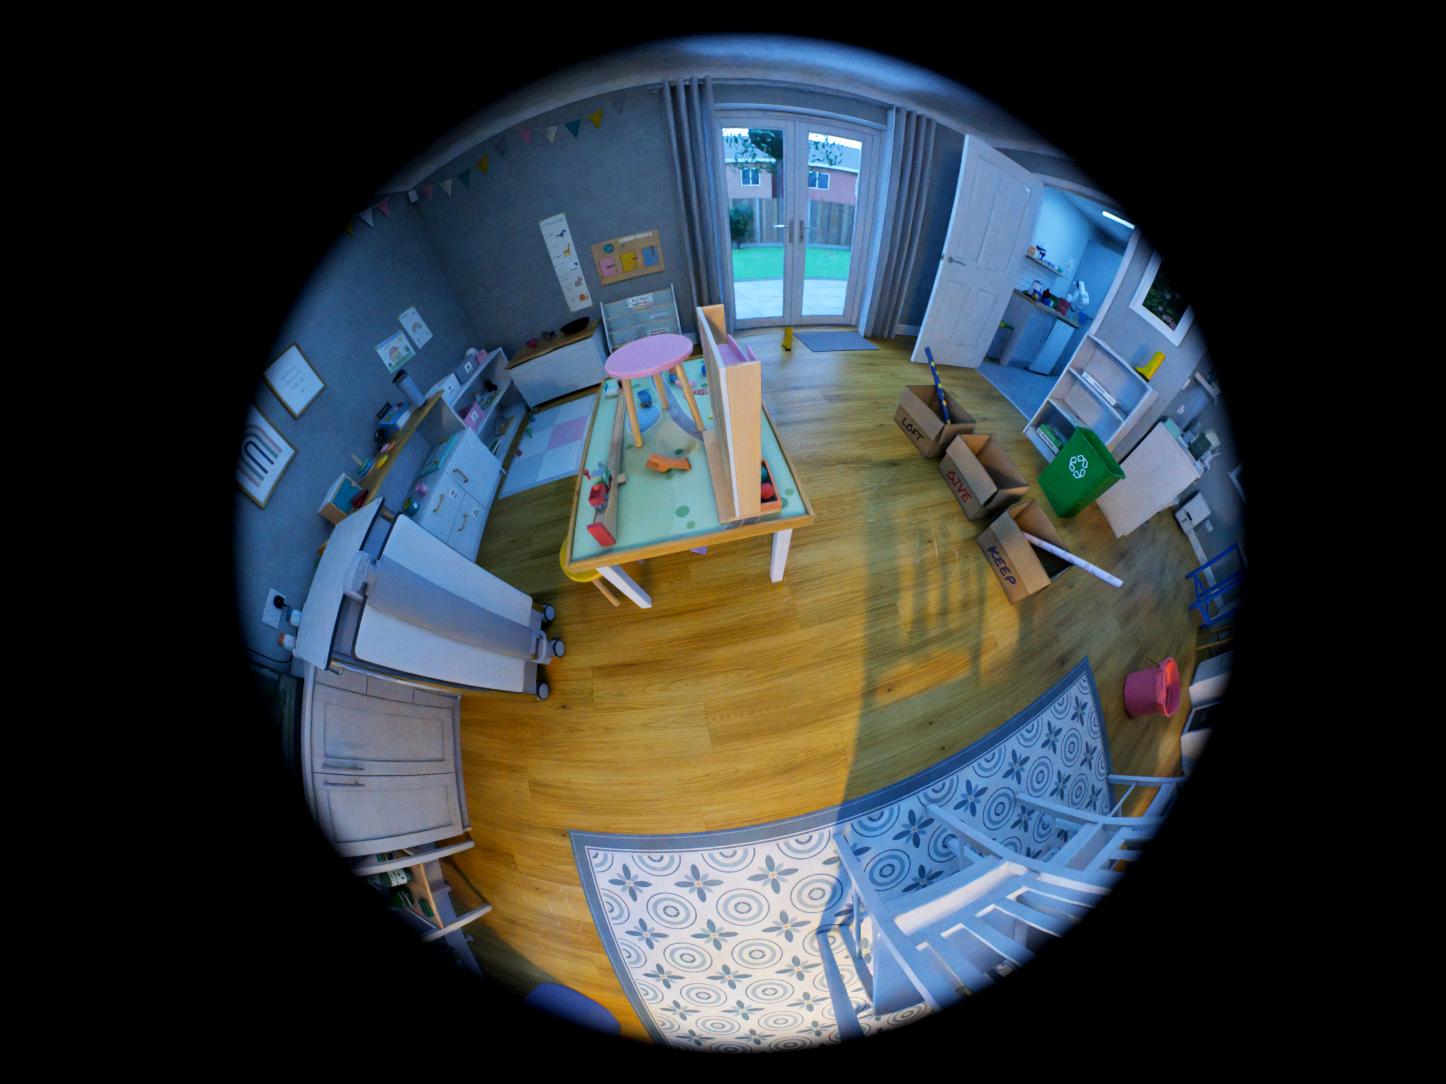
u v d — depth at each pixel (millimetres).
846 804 729
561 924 422
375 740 399
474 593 617
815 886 570
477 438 1344
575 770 814
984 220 869
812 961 365
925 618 1040
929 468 1438
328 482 515
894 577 1141
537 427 1878
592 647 1064
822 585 1148
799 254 1836
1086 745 591
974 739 770
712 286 1830
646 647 1061
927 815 655
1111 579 602
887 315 2148
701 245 1468
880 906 304
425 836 366
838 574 1166
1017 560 940
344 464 605
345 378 510
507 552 1321
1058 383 1159
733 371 381
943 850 561
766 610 1112
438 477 1046
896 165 875
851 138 837
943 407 1433
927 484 1381
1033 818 512
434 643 447
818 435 1590
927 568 1147
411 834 316
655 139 755
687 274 1741
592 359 1850
